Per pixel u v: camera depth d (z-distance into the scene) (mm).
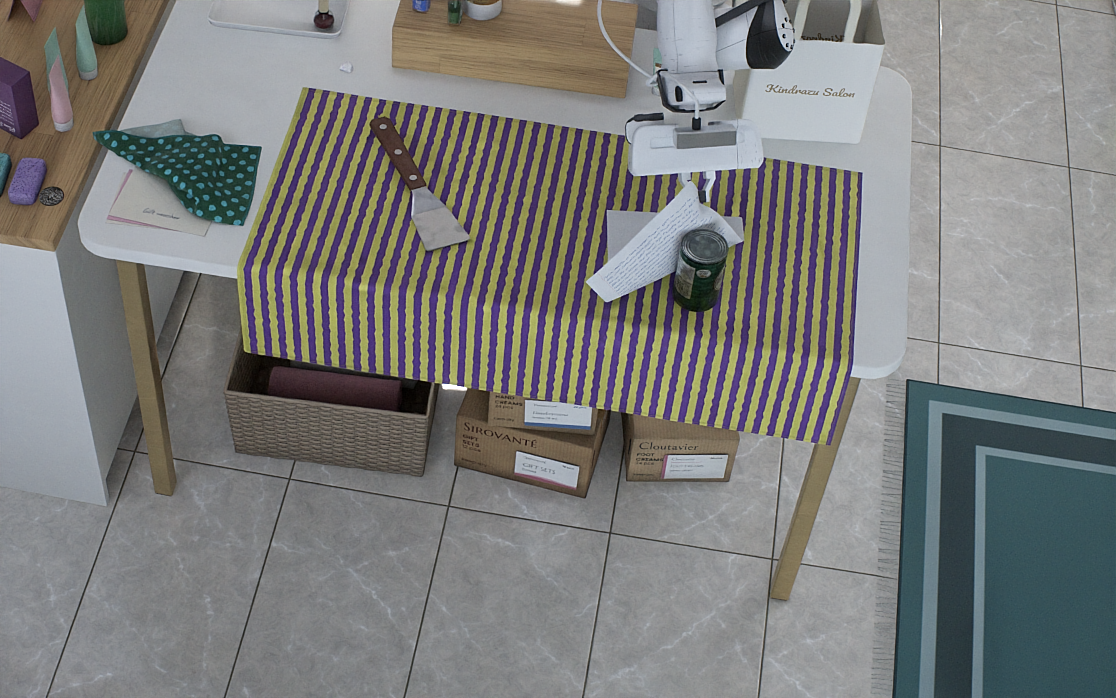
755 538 3391
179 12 3191
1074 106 4210
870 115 3062
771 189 2937
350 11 3201
